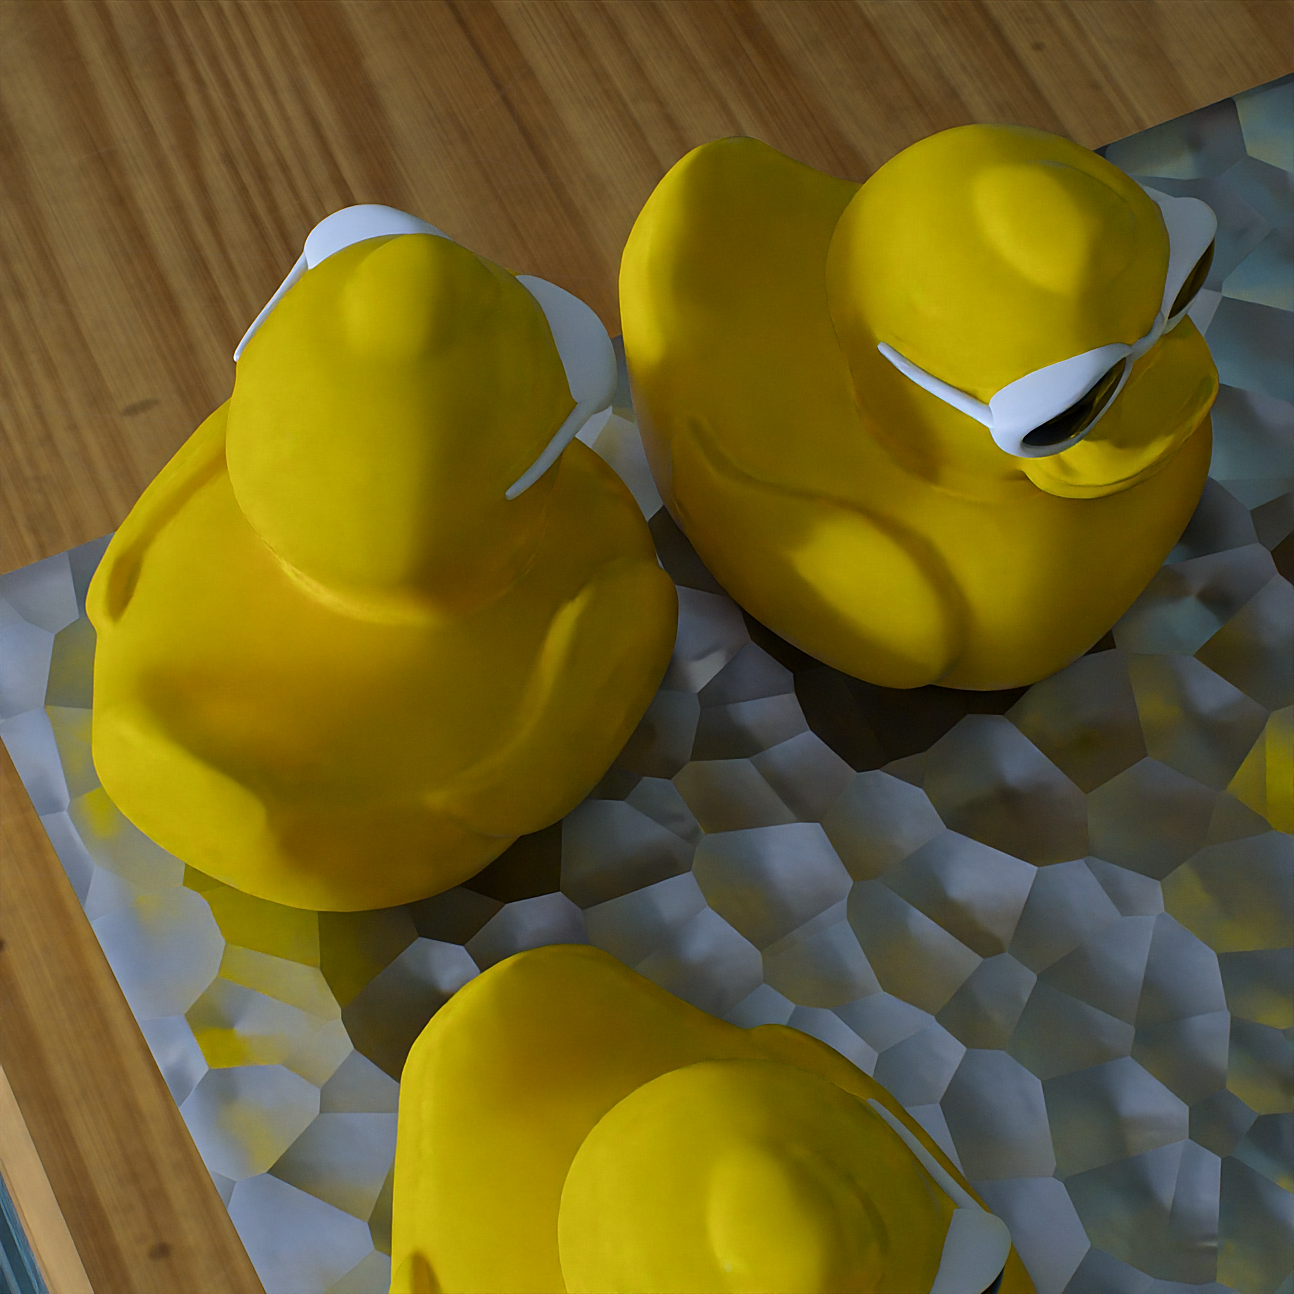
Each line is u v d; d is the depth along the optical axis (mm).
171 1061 473
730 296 491
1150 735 500
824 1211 381
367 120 553
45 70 557
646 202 546
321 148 550
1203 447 493
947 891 487
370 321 440
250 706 456
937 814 493
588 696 468
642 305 493
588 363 452
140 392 527
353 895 464
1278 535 517
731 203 493
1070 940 484
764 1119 390
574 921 484
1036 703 502
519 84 557
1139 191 460
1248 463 523
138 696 453
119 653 467
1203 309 537
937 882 488
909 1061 475
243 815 446
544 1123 429
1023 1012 478
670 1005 440
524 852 489
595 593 471
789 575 482
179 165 548
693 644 506
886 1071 474
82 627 506
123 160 549
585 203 546
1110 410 460
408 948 482
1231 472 523
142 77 557
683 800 494
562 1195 402
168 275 538
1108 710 502
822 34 563
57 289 536
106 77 557
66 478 519
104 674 468
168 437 523
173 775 446
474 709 463
